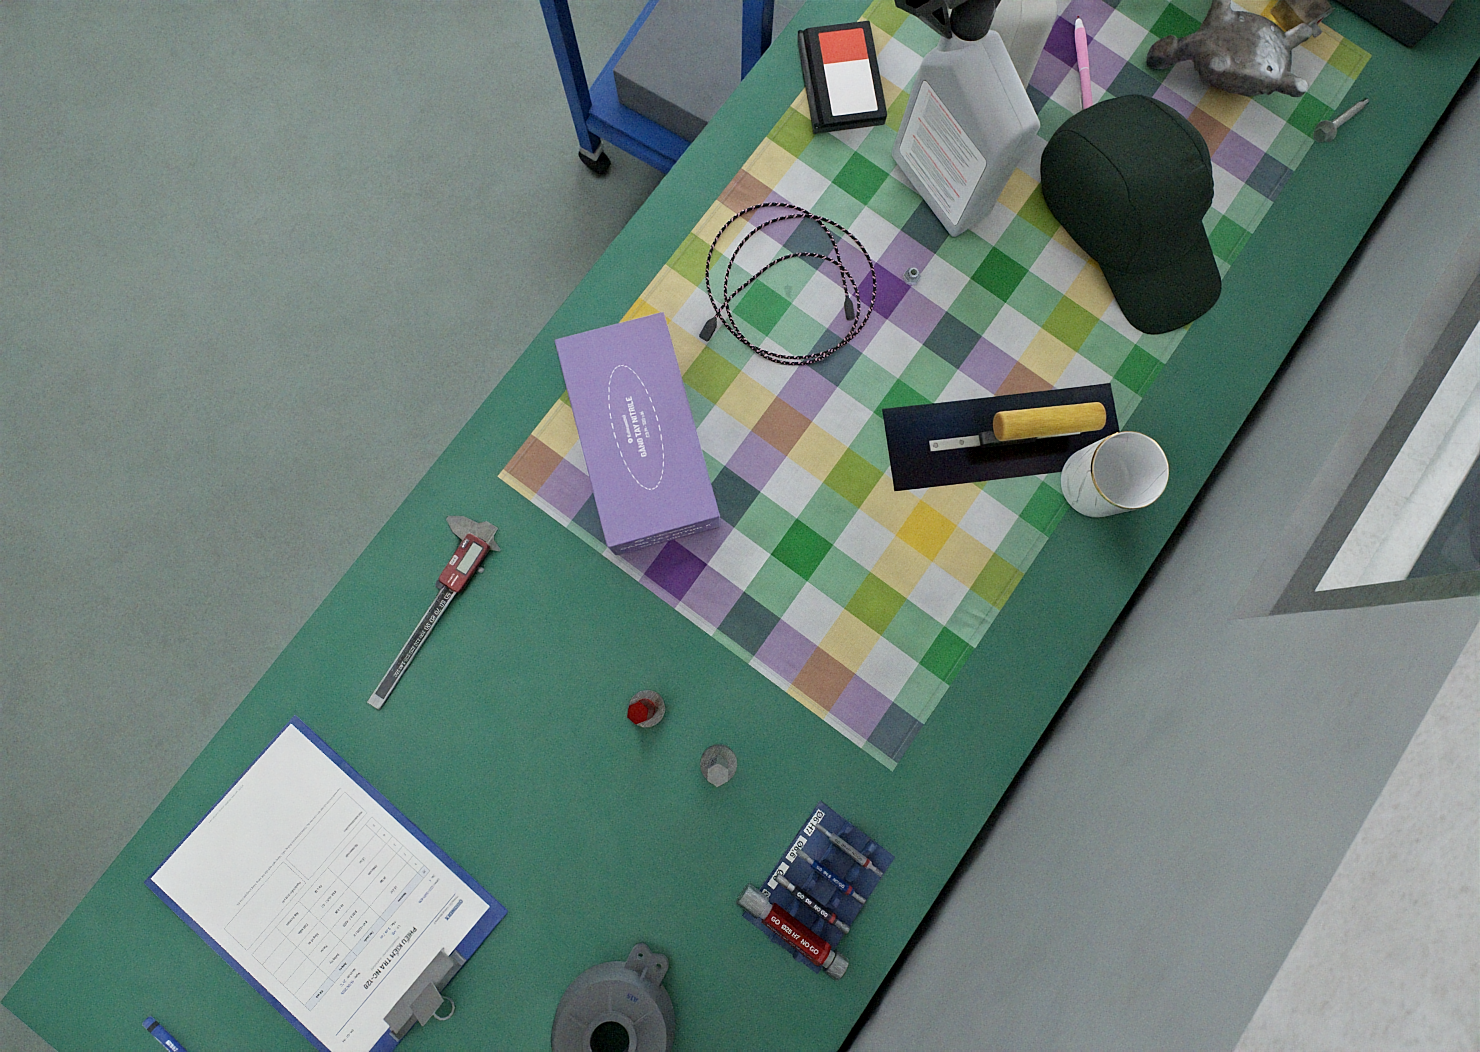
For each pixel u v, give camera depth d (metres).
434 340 1.955
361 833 0.980
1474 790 0.471
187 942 0.962
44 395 1.911
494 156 2.027
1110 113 1.050
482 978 0.964
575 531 1.043
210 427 1.910
